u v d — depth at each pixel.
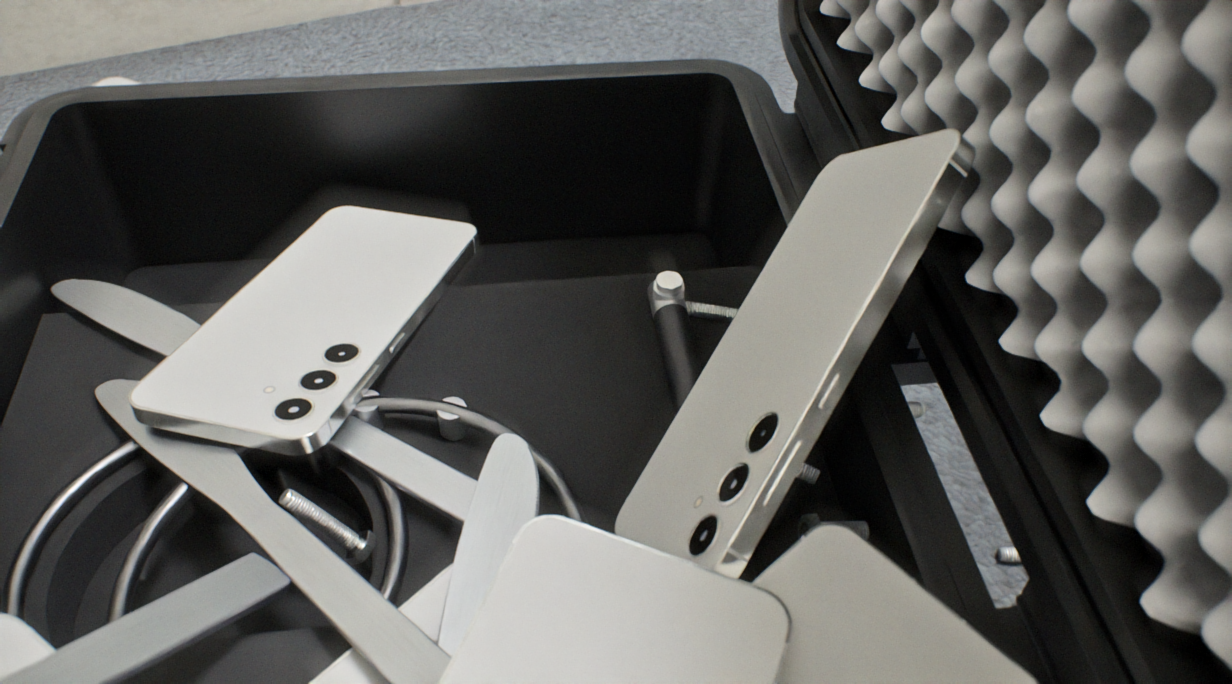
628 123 0.454
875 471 0.298
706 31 0.655
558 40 0.643
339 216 0.431
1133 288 0.232
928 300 0.314
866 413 0.308
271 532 0.294
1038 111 0.251
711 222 0.495
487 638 0.230
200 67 0.611
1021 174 0.272
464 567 0.282
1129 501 0.234
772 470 0.261
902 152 0.300
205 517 0.349
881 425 0.304
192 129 0.429
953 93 0.305
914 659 0.242
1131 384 0.235
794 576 0.254
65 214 0.412
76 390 0.359
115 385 0.356
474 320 0.387
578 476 0.338
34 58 0.600
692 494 0.289
